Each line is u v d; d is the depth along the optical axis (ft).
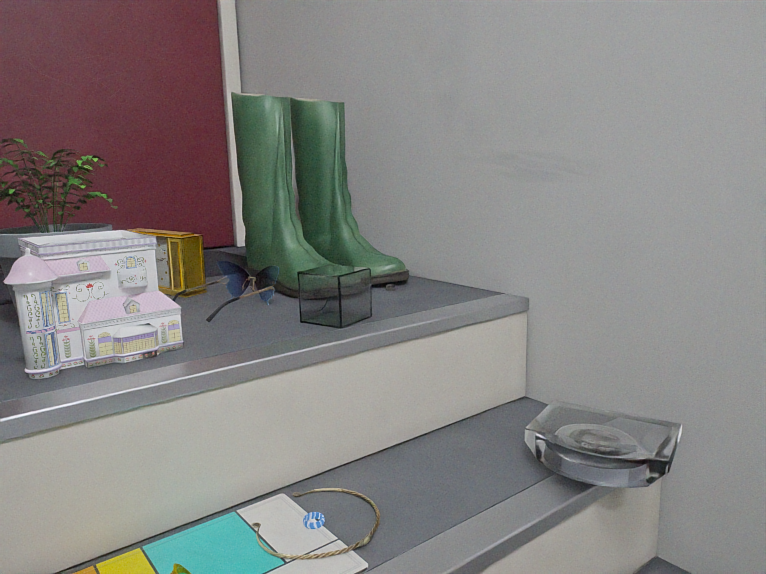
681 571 2.846
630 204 2.833
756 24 2.326
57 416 1.961
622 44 2.759
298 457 2.577
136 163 5.331
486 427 3.091
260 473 2.473
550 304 3.276
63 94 4.916
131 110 5.248
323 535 2.203
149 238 2.472
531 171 3.257
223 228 5.904
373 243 4.478
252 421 2.418
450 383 3.091
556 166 3.128
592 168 2.965
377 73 4.176
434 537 2.183
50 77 4.845
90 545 2.093
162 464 2.213
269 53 5.318
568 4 2.948
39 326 2.190
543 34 3.083
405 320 2.938
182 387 2.207
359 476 2.632
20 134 4.772
